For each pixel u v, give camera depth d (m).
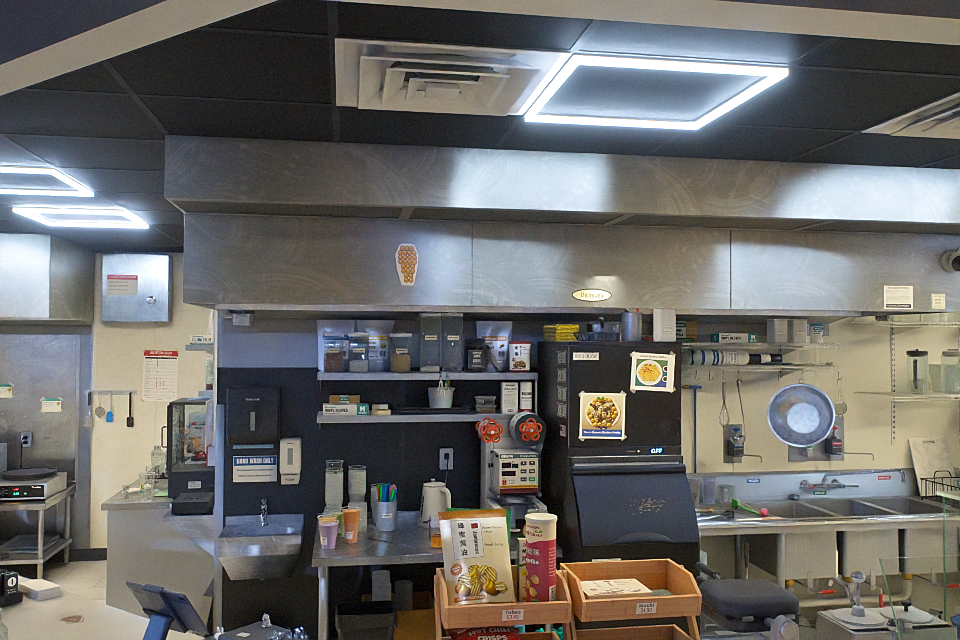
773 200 3.468
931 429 5.246
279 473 4.582
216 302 3.461
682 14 1.898
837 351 5.151
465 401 4.761
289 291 3.511
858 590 2.470
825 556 4.494
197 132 3.044
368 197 3.192
